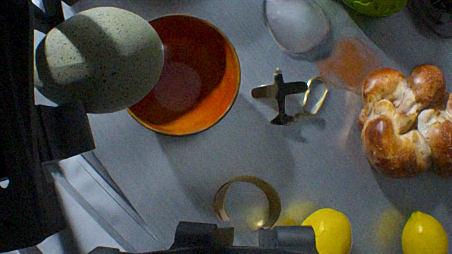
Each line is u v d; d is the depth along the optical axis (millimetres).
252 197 375
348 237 329
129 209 1063
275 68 396
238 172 376
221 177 373
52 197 102
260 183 361
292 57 401
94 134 359
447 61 438
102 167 1198
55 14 176
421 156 362
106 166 357
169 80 366
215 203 359
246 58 393
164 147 368
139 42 173
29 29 82
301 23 382
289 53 397
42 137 106
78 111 125
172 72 367
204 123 340
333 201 387
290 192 381
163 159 366
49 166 975
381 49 421
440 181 413
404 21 433
